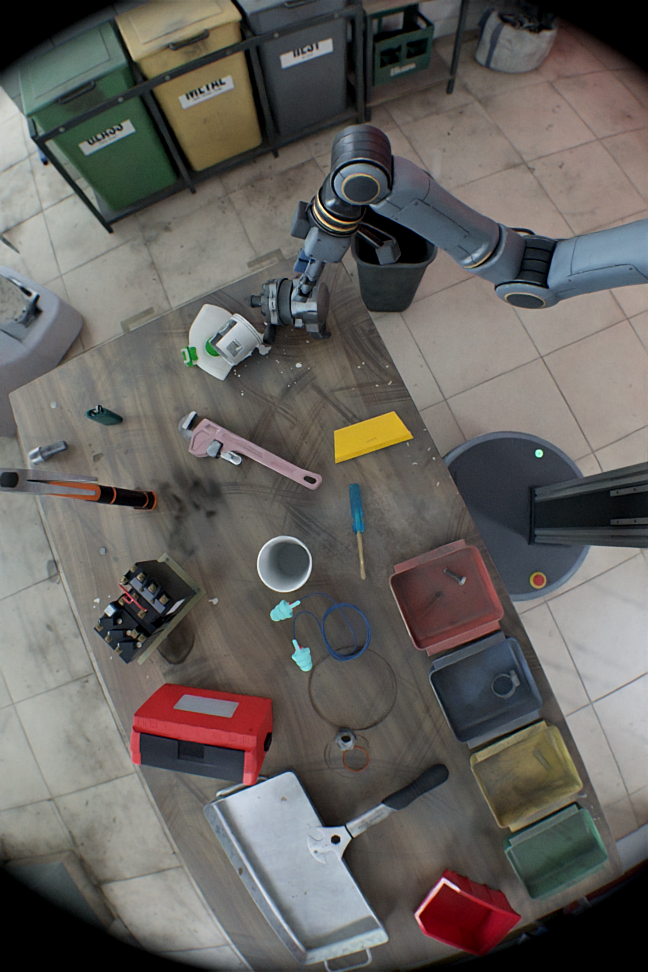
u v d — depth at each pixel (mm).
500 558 1305
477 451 1352
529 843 656
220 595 753
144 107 1405
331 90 1633
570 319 1650
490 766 681
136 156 1570
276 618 716
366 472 764
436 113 1821
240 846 690
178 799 710
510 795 671
